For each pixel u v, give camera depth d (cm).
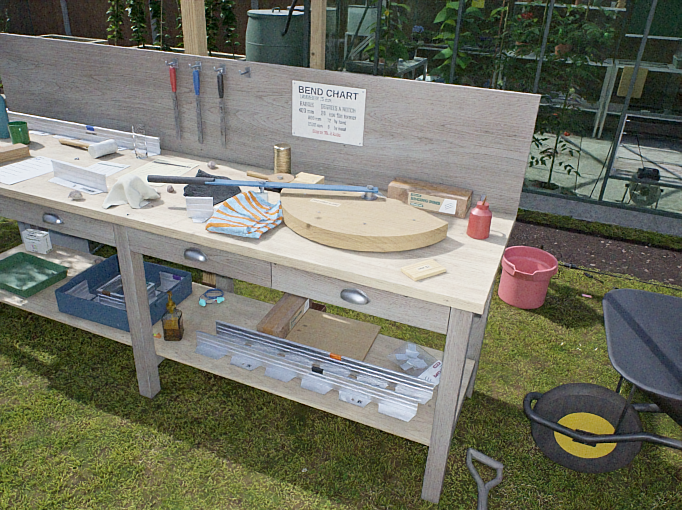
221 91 232.8
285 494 196.3
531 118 192.3
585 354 276.3
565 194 431.9
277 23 478.1
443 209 205.5
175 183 201.4
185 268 336.3
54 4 963.7
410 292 160.4
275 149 224.8
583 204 426.9
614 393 196.0
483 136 201.2
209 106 242.0
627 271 360.6
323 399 210.7
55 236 339.7
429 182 216.6
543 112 709.7
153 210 199.5
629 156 581.9
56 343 267.6
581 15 666.0
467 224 199.5
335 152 227.2
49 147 258.4
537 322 298.7
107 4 921.4
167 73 243.5
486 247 183.6
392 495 198.5
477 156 205.1
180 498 193.9
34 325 279.7
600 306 316.8
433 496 194.7
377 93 210.1
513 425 231.0
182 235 186.4
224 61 230.1
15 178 221.4
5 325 277.8
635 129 676.8
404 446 218.9
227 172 237.8
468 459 205.6
